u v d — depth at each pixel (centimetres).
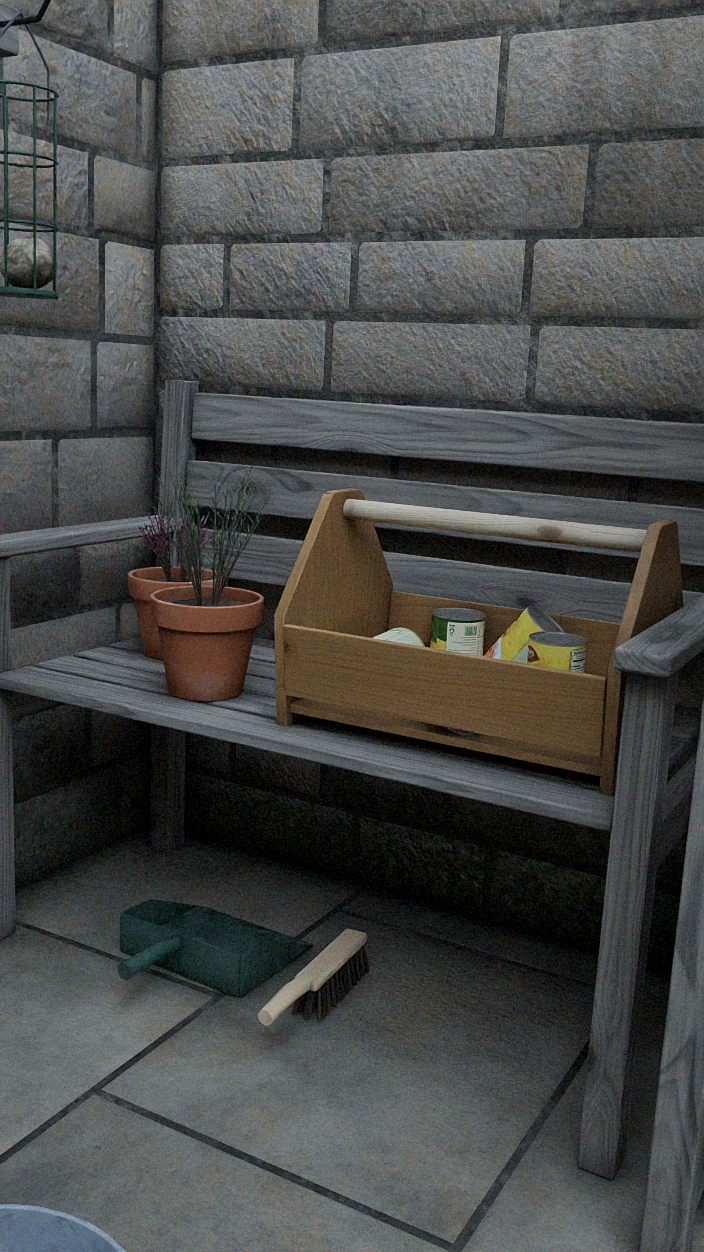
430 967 175.4
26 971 168.2
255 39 184.6
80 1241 88.2
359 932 171.5
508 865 186.8
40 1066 145.7
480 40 167.1
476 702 133.9
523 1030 159.6
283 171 186.3
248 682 169.1
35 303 177.8
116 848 212.6
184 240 198.3
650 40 155.6
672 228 158.6
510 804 129.1
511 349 172.4
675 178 156.9
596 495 169.4
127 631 208.6
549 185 165.5
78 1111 137.5
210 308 197.9
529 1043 156.5
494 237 171.2
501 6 164.5
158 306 203.3
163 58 193.9
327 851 204.4
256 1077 145.8
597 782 133.6
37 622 189.0
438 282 176.2
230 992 164.5
